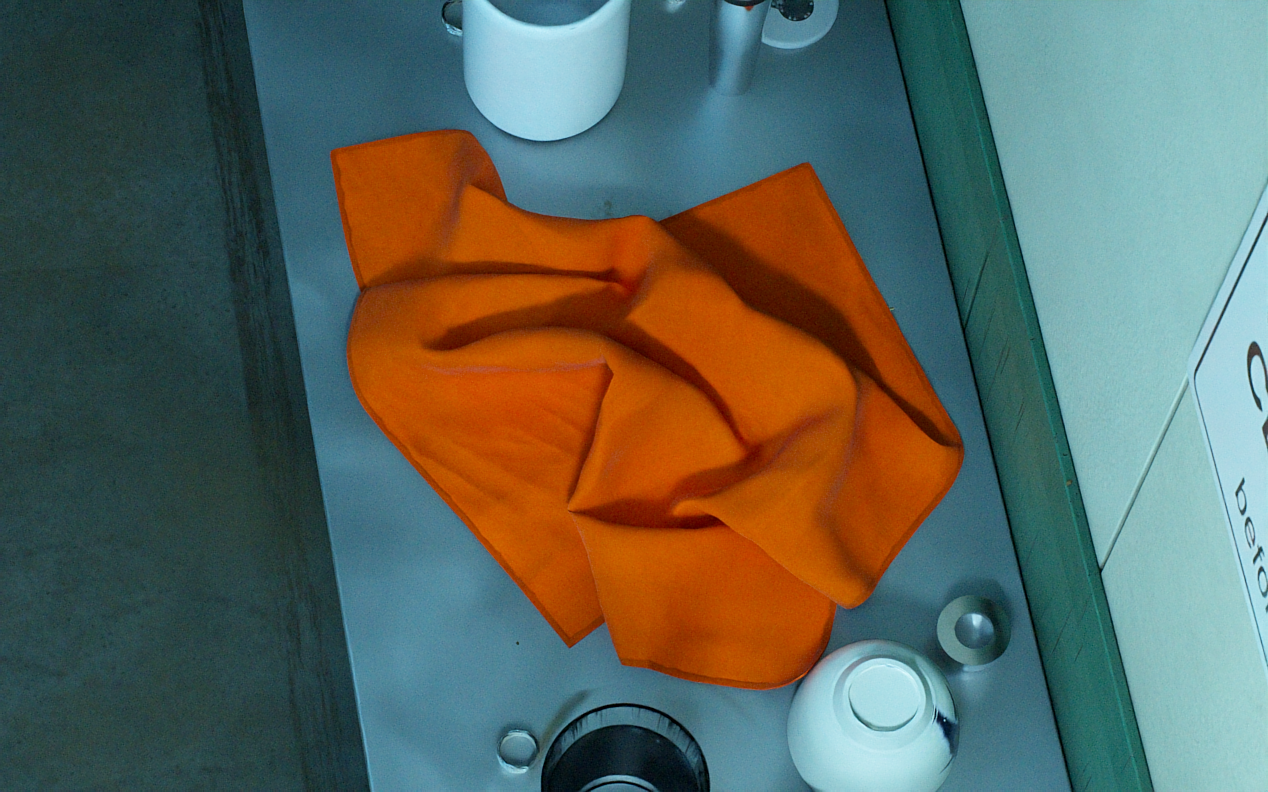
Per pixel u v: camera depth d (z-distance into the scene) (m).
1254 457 1.389
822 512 1.860
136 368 2.835
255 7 1.991
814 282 1.940
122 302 2.856
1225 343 1.405
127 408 2.822
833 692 1.799
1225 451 1.430
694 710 1.847
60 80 2.929
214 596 2.766
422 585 1.867
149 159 2.905
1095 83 1.567
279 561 2.779
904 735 1.786
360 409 1.903
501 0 1.969
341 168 1.954
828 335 1.927
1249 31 1.325
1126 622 1.667
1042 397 1.738
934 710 1.798
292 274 1.931
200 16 2.956
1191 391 1.467
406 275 1.931
